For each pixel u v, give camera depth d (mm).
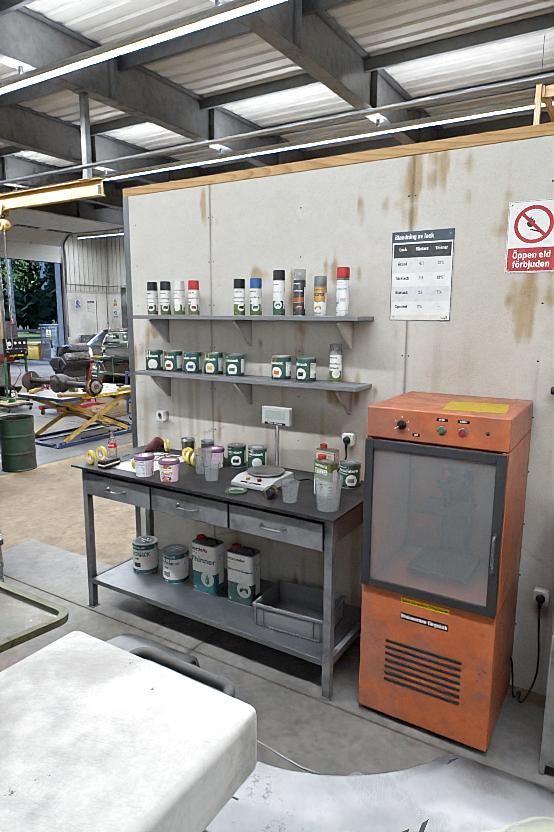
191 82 8070
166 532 3854
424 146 2607
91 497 3375
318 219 2939
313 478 3054
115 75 7280
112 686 646
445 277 2644
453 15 6216
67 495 5605
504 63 7393
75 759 540
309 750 2339
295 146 8476
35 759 540
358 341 2920
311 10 5849
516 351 2531
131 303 3713
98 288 20427
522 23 6304
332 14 6206
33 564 4061
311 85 7753
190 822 526
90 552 3411
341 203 2861
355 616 3016
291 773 1161
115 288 20674
